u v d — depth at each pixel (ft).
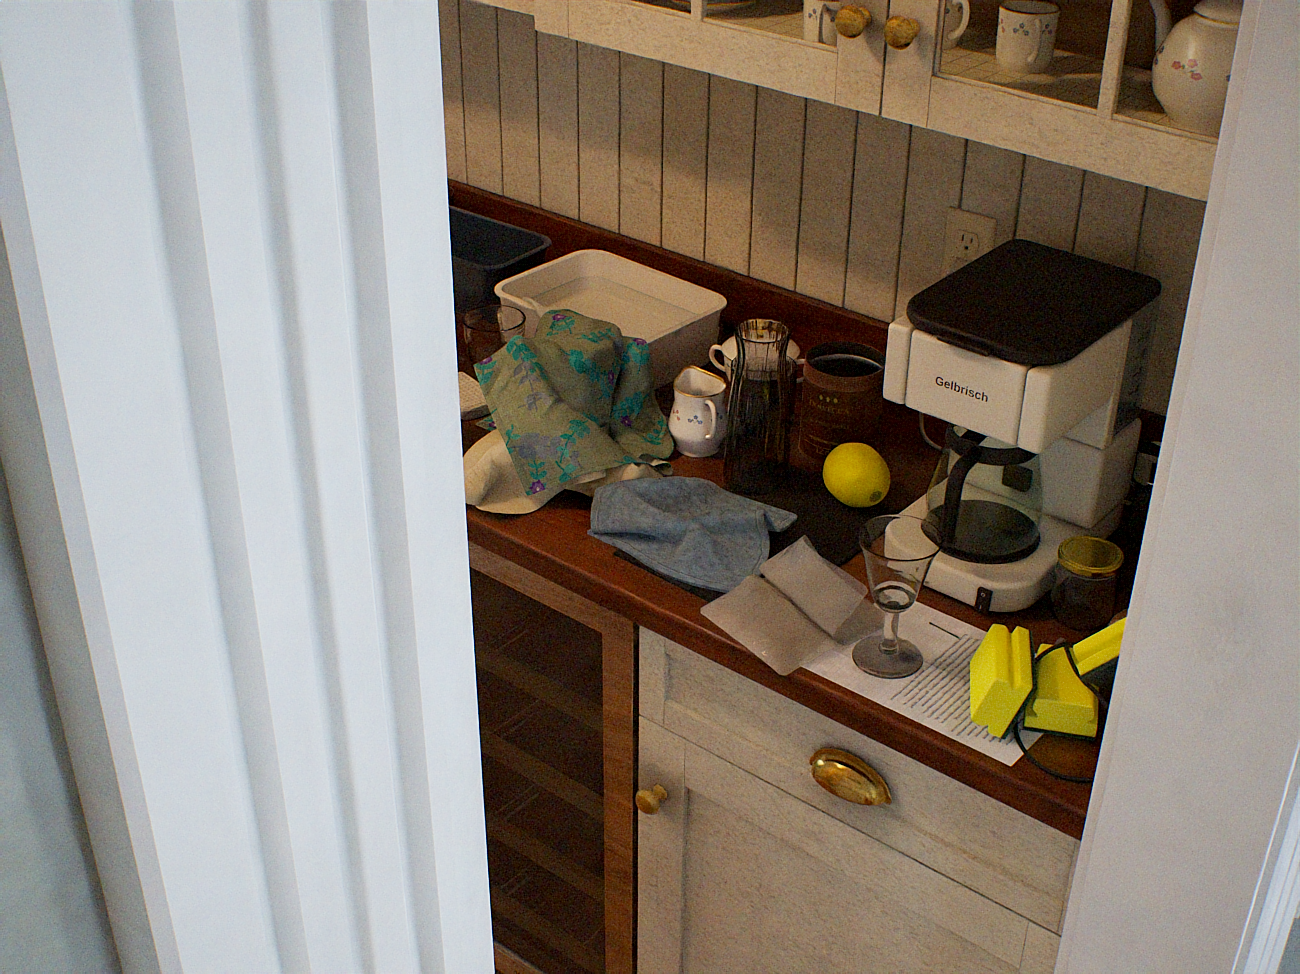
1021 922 5.532
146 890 1.014
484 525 6.412
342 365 1.012
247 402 0.945
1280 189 3.536
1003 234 6.714
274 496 0.988
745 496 6.577
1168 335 6.422
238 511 0.971
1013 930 5.573
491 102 8.294
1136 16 5.933
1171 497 4.034
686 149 7.606
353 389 1.030
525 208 8.406
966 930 5.722
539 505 6.512
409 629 1.153
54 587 0.911
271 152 0.915
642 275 7.777
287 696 1.059
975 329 5.482
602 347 6.862
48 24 0.750
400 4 1.158
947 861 5.641
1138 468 6.200
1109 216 6.373
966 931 5.724
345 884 1.214
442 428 1.360
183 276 0.889
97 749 0.967
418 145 1.223
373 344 1.035
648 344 7.140
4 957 1.013
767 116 7.231
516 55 8.048
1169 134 4.970
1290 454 3.780
